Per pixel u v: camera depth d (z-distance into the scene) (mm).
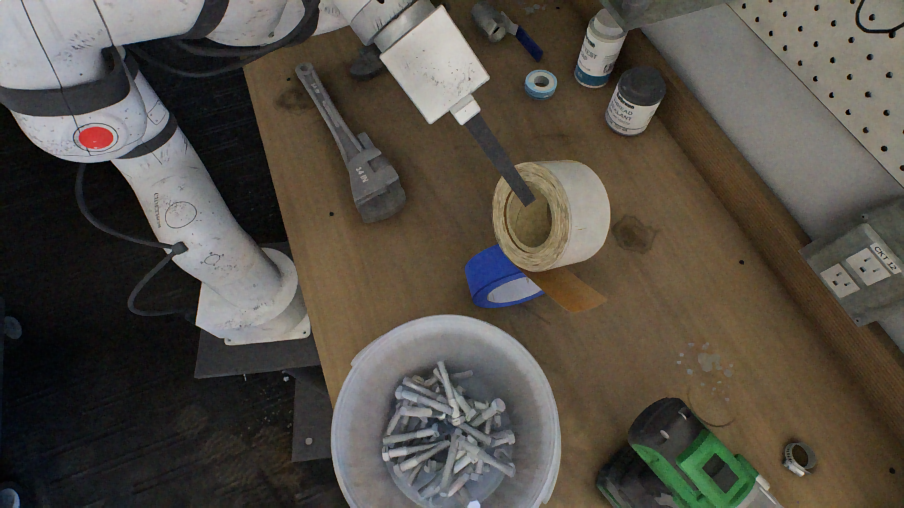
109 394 1430
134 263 1623
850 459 553
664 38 733
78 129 325
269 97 788
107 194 1745
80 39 290
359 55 835
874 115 464
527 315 626
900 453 557
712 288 647
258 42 395
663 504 454
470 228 683
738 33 607
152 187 509
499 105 788
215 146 1850
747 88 622
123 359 1477
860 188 526
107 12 285
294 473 1342
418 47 359
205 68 2035
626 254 668
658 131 768
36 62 286
